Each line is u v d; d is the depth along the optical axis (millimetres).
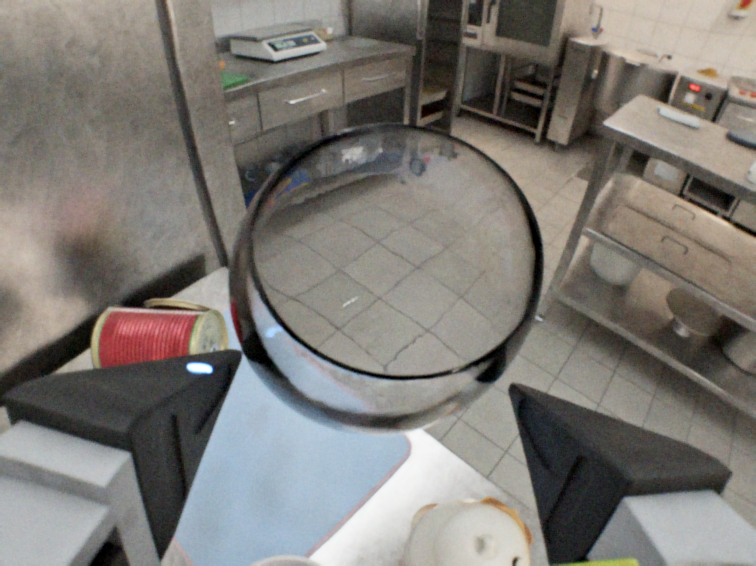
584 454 70
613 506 57
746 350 1177
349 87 1573
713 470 56
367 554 290
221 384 97
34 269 361
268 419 375
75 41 289
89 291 430
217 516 303
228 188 526
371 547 294
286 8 1813
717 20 2145
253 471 336
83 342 451
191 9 357
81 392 58
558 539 71
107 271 439
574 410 90
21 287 356
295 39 1507
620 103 2308
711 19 2163
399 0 1805
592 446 68
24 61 268
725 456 1162
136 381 70
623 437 72
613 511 57
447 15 2008
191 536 287
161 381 73
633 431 76
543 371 1488
